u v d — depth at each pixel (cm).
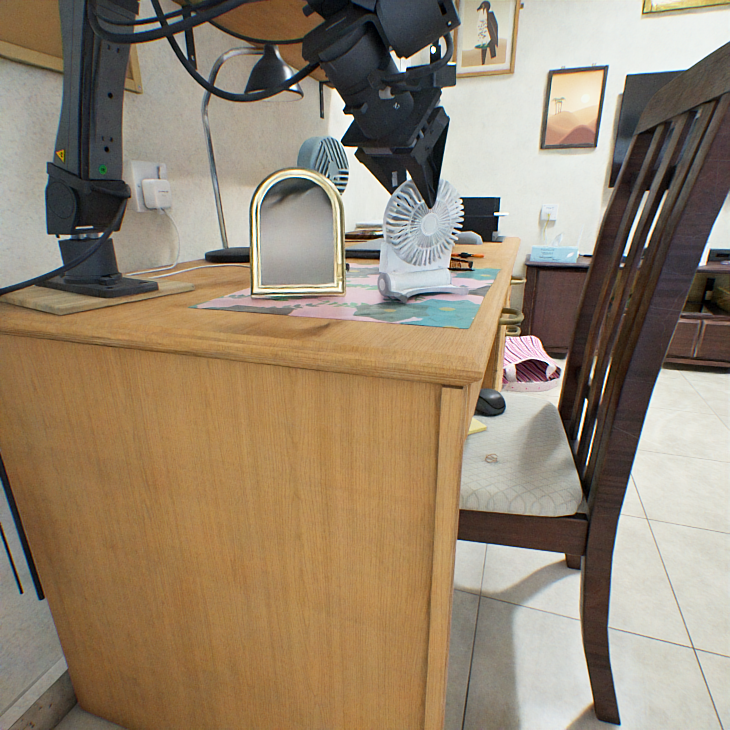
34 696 77.4
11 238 67.8
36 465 64.6
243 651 63.1
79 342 53.7
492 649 95.0
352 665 56.9
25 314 54.1
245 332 45.9
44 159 71.2
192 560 60.4
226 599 60.7
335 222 60.7
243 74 115.9
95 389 55.9
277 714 65.2
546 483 72.8
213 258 97.4
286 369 46.1
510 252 113.2
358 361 41.0
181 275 81.4
